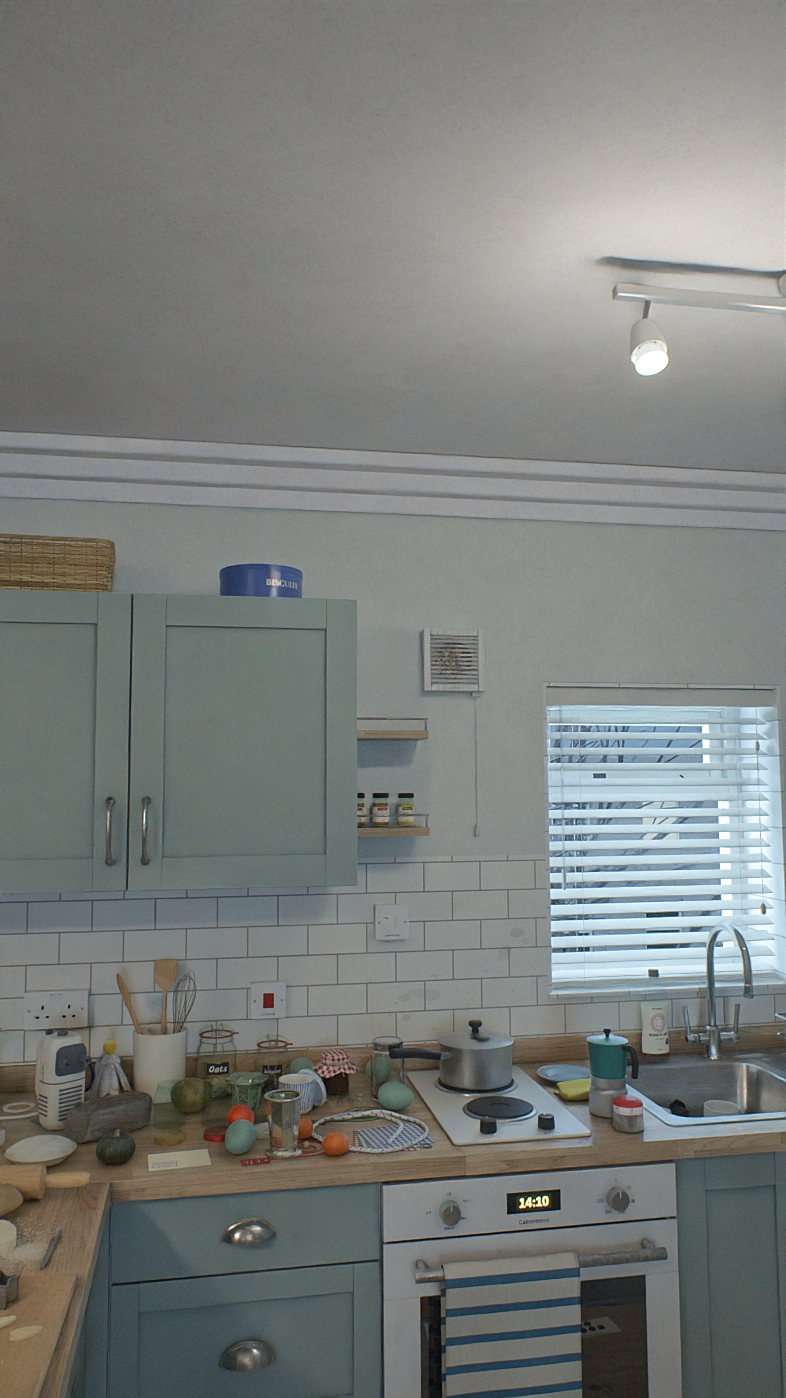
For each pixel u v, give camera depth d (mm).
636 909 2788
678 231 1585
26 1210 1723
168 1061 2311
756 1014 2761
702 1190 2070
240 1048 2507
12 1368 1225
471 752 2681
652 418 2393
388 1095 2224
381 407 2313
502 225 1565
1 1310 1362
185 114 1302
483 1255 1956
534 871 2684
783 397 2268
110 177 1436
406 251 1639
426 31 1162
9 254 1641
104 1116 2064
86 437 2468
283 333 1933
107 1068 2263
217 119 1312
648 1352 1997
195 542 2598
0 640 2181
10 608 2183
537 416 2376
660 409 2336
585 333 1941
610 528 2810
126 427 2432
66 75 1230
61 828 2169
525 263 1679
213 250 1632
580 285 1754
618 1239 2007
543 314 1861
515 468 2663
